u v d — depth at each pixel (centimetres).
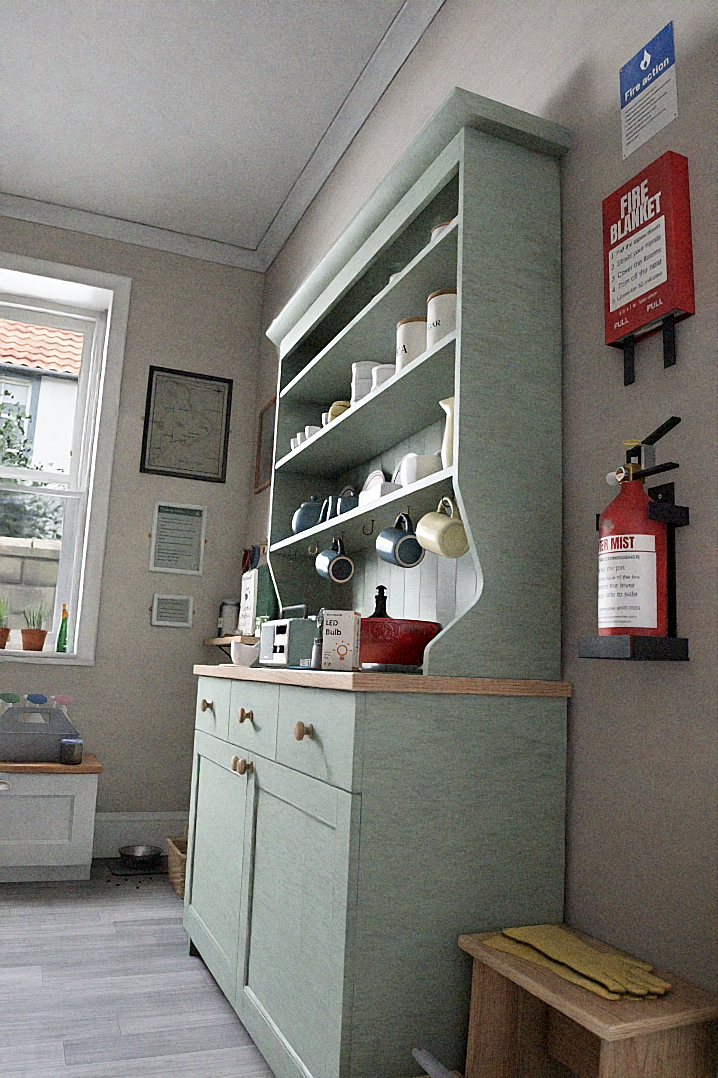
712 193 130.7
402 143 260.5
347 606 254.6
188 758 373.4
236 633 328.7
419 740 137.5
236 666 209.8
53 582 376.2
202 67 282.0
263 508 373.9
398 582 221.4
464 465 150.4
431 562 204.4
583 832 145.3
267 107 302.4
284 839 162.8
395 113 269.1
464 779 139.9
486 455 152.6
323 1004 135.4
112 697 363.6
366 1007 127.7
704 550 125.7
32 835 304.2
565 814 150.6
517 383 157.7
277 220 379.7
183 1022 190.8
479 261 157.9
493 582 149.6
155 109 305.3
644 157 147.6
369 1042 127.2
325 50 271.9
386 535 179.6
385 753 134.7
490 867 139.7
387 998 129.3
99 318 409.2
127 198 367.2
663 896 125.6
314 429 245.9
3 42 270.9
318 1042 135.7
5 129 318.7
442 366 171.6
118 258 390.1
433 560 203.5
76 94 297.5
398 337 190.5
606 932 136.6
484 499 151.2
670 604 130.9
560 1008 105.4
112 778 359.0
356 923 128.9
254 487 385.2
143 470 380.2
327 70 281.6
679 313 133.3
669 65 142.6
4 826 300.8
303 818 153.7
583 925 142.3
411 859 134.1
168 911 279.1
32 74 286.8
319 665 161.6
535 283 162.8
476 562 149.9
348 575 213.8
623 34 156.4
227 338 407.3
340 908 131.0
